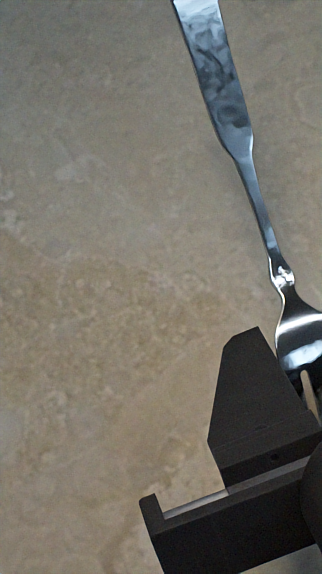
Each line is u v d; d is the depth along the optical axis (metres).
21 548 0.535
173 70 0.591
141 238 0.569
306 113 0.578
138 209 0.573
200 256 0.564
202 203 0.571
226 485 0.415
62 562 0.531
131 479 0.539
